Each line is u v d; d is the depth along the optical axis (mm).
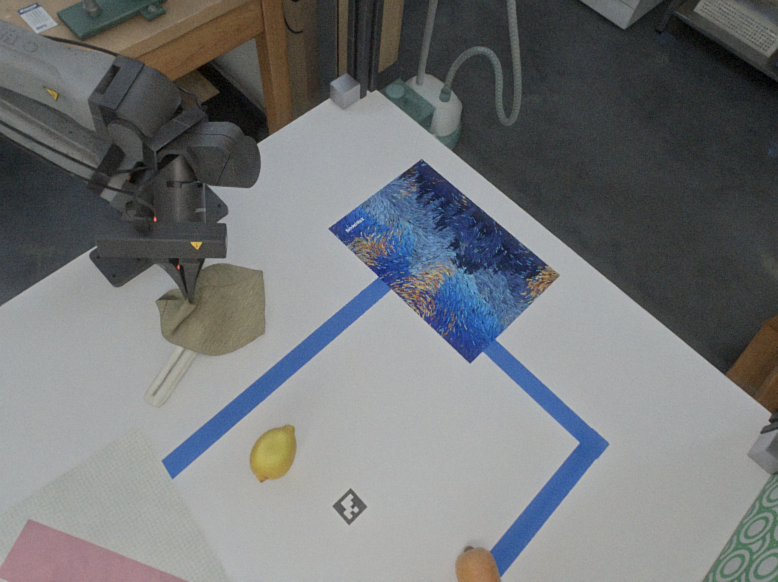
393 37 2042
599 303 830
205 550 643
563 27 2474
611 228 2001
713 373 793
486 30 2425
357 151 924
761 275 1960
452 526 676
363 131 945
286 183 884
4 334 739
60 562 626
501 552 667
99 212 1866
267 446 653
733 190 2125
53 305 763
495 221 881
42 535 636
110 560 630
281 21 1409
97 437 690
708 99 2339
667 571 672
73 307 764
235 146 588
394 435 719
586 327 811
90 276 786
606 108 2269
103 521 648
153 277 793
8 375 715
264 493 676
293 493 678
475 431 730
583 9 2540
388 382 750
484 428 732
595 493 706
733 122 2289
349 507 676
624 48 2442
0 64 536
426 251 847
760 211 2089
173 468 680
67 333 746
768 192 2134
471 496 693
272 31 1410
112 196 692
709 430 755
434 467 705
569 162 2124
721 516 705
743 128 2278
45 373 720
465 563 621
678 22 2551
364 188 891
